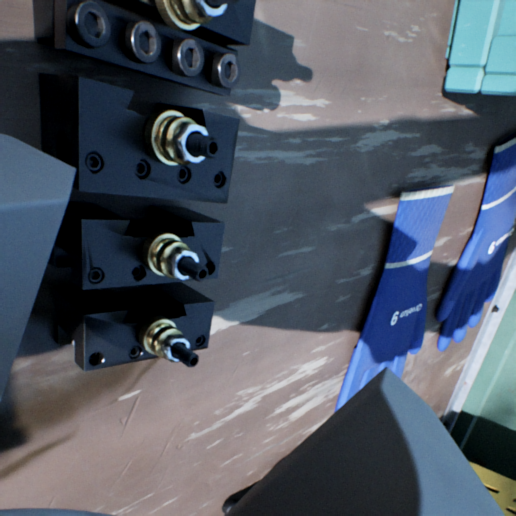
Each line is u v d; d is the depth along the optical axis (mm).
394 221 315
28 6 128
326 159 239
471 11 232
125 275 156
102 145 130
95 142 128
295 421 360
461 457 77
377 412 72
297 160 226
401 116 264
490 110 330
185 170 153
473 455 700
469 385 646
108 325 161
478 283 449
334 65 212
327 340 332
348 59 216
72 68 142
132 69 135
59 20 118
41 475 213
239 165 203
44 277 167
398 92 252
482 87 246
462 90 255
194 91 173
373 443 68
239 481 345
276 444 357
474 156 348
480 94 311
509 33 232
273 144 211
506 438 649
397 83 248
